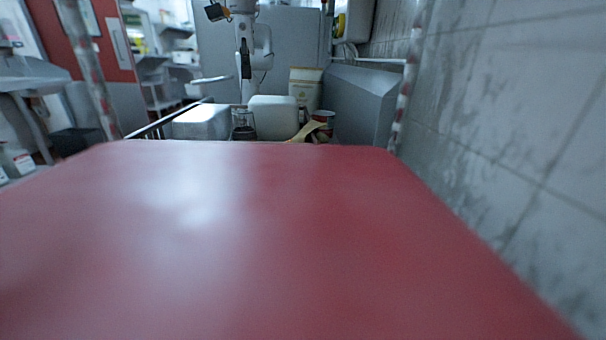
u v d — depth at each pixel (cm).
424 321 11.8
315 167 27.5
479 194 30.5
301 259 15.0
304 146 33.7
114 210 18.6
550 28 22.3
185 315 11.5
